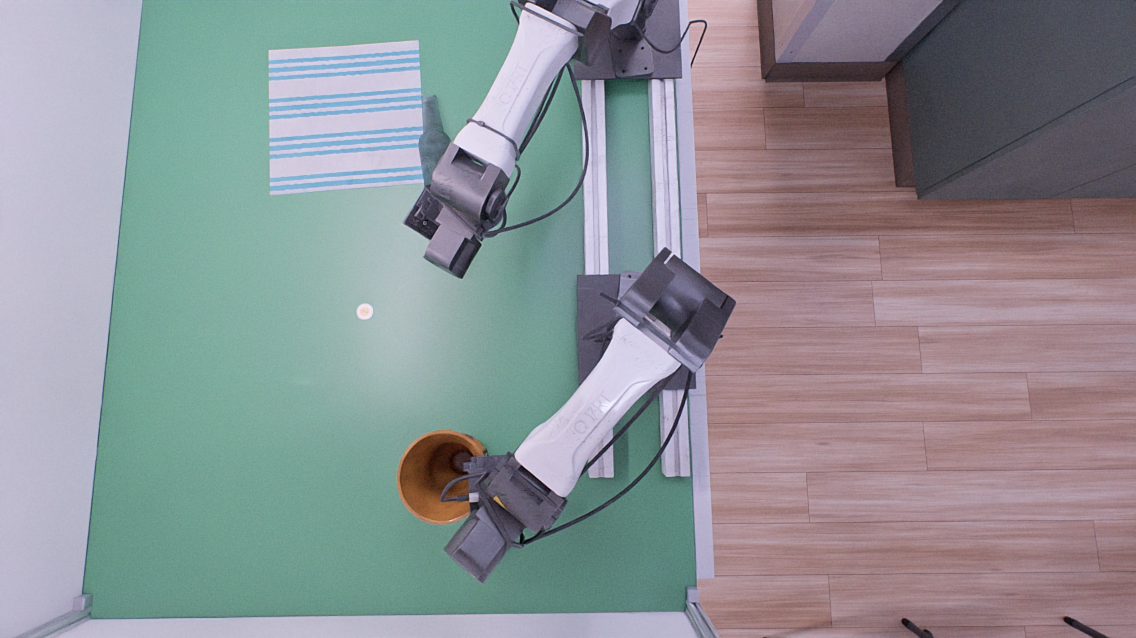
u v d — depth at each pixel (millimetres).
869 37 1692
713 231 1844
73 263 913
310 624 885
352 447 954
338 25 1064
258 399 966
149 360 975
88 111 946
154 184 1020
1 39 800
